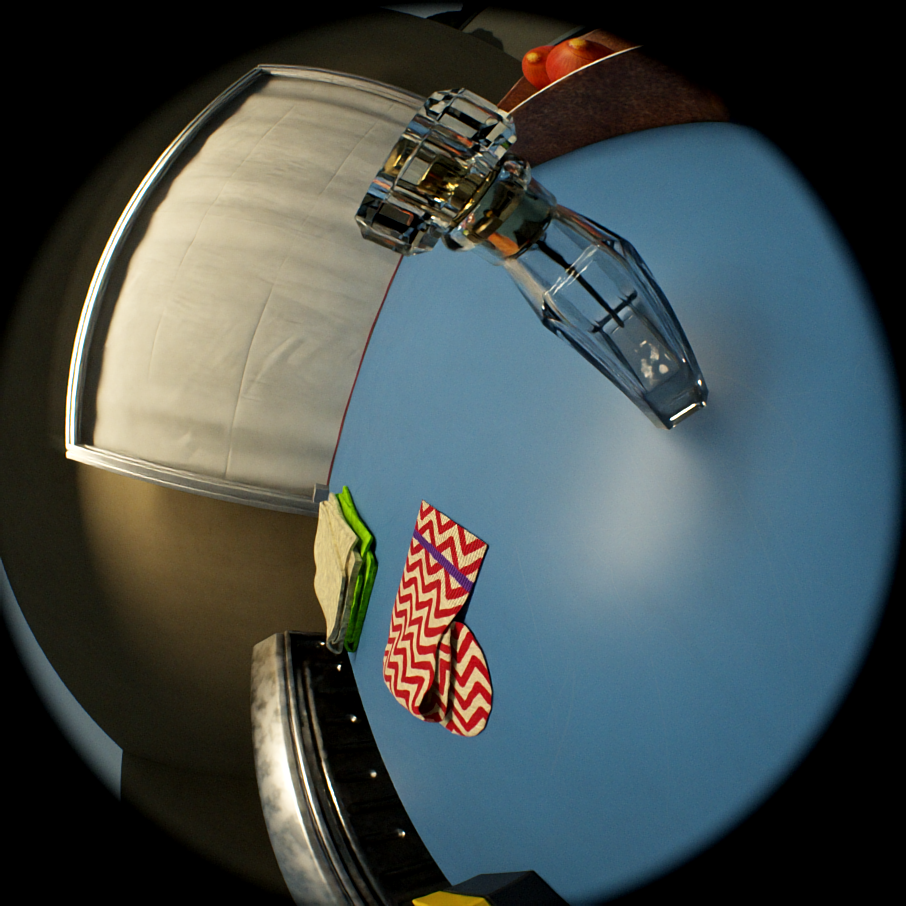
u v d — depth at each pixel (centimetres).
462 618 14.0
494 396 15.6
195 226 32.0
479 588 13.5
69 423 25.4
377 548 27.6
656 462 7.3
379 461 32.4
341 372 61.9
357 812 20.0
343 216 48.8
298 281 50.7
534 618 10.1
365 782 26.5
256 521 84.0
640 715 5.1
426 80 44.1
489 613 12.4
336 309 57.6
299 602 98.9
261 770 22.3
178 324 40.1
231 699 91.8
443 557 16.5
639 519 7.5
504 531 12.9
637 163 6.7
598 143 8.7
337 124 33.5
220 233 36.6
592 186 9.8
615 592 7.6
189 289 38.6
